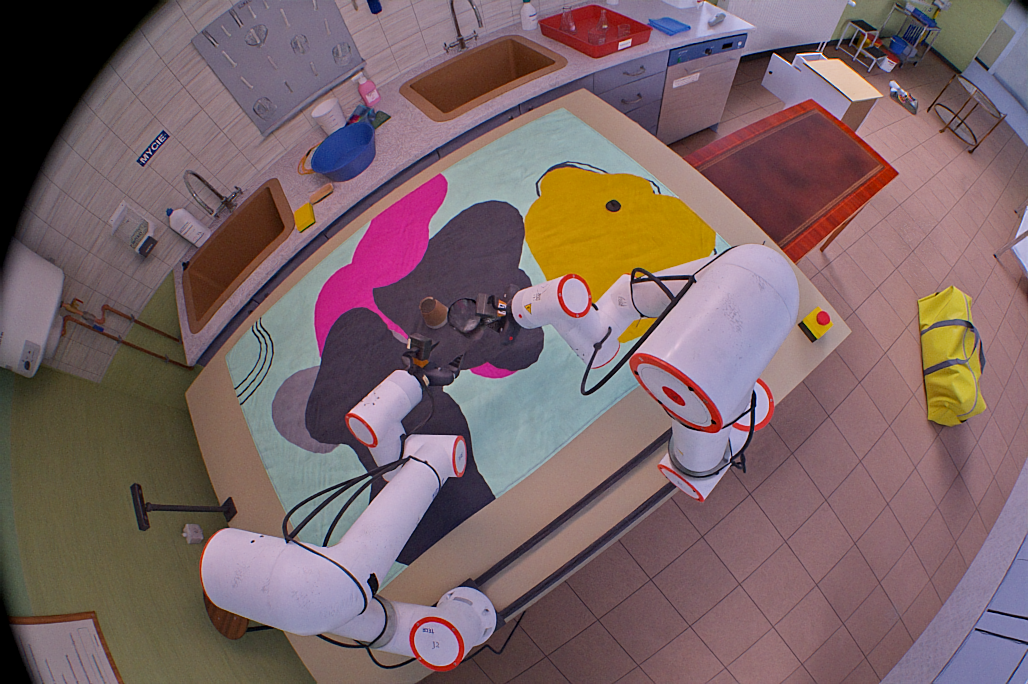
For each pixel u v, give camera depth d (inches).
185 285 41.67
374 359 40.56
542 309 27.62
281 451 39.06
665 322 15.57
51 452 23.56
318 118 39.85
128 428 46.28
